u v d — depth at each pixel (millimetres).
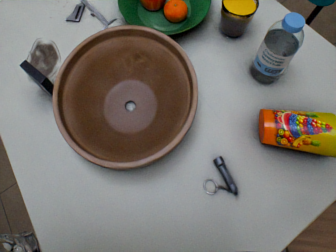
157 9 804
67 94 619
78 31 819
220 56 731
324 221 668
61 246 550
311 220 532
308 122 556
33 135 671
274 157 594
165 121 619
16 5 897
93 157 512
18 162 642
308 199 550
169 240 538
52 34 822
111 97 692
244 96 669
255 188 568
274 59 585
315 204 544
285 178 572
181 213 559
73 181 609
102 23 825
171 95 643
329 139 537
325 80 670
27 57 789
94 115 653
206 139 627
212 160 603
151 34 648
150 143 584
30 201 597
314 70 685
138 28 651
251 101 661
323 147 542
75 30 822
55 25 839
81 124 609
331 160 581
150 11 818
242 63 714
